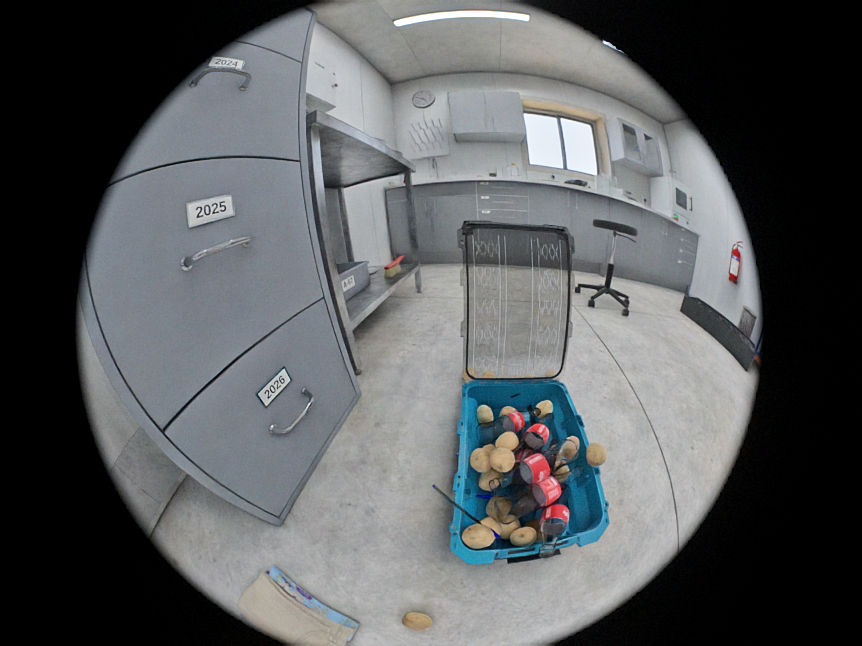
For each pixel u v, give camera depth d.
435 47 0.720
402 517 0.304
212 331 0.199
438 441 0.468
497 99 1.167
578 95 0.860
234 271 0.227
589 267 1.677
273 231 0.285
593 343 0.720
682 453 0.171
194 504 0.186
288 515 0.276
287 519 0.267
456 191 1.683
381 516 0.305
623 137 0.818
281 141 0.228
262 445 0.270
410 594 0.150
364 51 0.699
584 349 0.697
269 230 0.276
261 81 0.101
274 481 0.275
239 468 0.209
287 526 0.251
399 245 2.112
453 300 1.248
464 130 1.489
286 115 0.204
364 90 1.076
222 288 0.210
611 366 0.578
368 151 0.630
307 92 0.503
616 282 1.469
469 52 0.761
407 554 0.230
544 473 0.242
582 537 0.140
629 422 0.363
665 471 0.176
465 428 0.393
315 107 0.680
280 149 0.235
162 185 0.067
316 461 0.407
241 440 0.229
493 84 1.195
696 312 0.625
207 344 0.191
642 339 0.667
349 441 0.478
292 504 0.301
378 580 0.176
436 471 0.396
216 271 0.196
